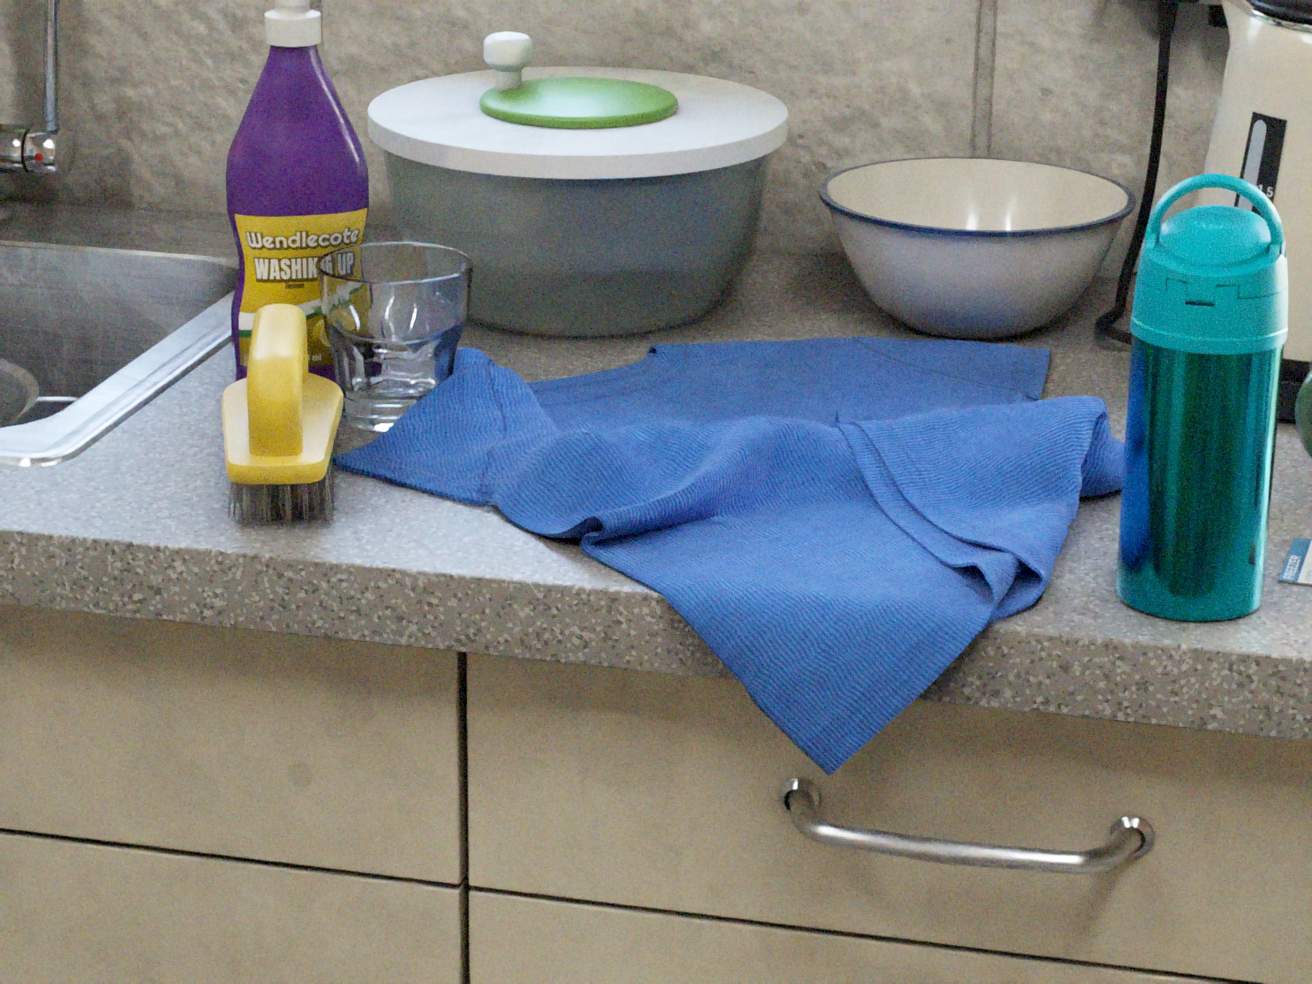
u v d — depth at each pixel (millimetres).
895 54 1926
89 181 2089
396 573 1428
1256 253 1330
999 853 1397
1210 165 1679
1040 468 1500
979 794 1437
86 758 1550
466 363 1647
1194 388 1337
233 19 2025
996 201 1897
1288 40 1617
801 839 1467
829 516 1493
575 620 1414
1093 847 1432
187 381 1703
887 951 1476
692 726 1462
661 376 1712
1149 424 1355
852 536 1467
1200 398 1337
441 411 1603
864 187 1873
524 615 1419
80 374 1993
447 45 1995
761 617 1382
